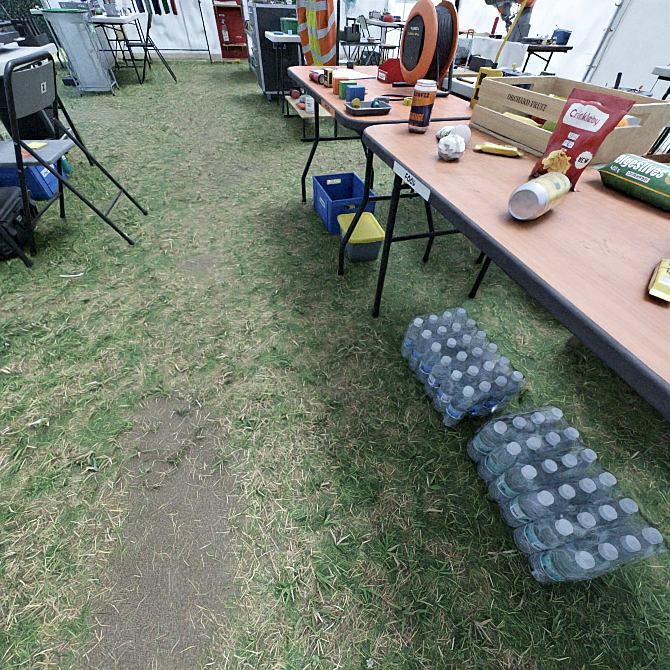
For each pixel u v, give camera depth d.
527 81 0.978
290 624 0.732
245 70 6.060
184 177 2.473
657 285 0.428
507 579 0.802
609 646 0.724
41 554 0.806
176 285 1.562
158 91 4.551
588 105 0.601
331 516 0.887
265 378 1.184
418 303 1.528
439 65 1.257
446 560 0.826
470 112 1.151
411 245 1.891
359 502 0.914
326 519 0.871
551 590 0.790
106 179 2.399
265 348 1.301
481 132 0.974
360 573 0.801
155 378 1.183
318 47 2.859
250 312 1.446
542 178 0.549
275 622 0.733
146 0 5.595
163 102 4.112
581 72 3.544
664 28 2.833
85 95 4.237
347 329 1.392
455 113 1.133
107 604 0.745
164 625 0.724
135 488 0.920
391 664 0.693
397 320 1.441
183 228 1.940
